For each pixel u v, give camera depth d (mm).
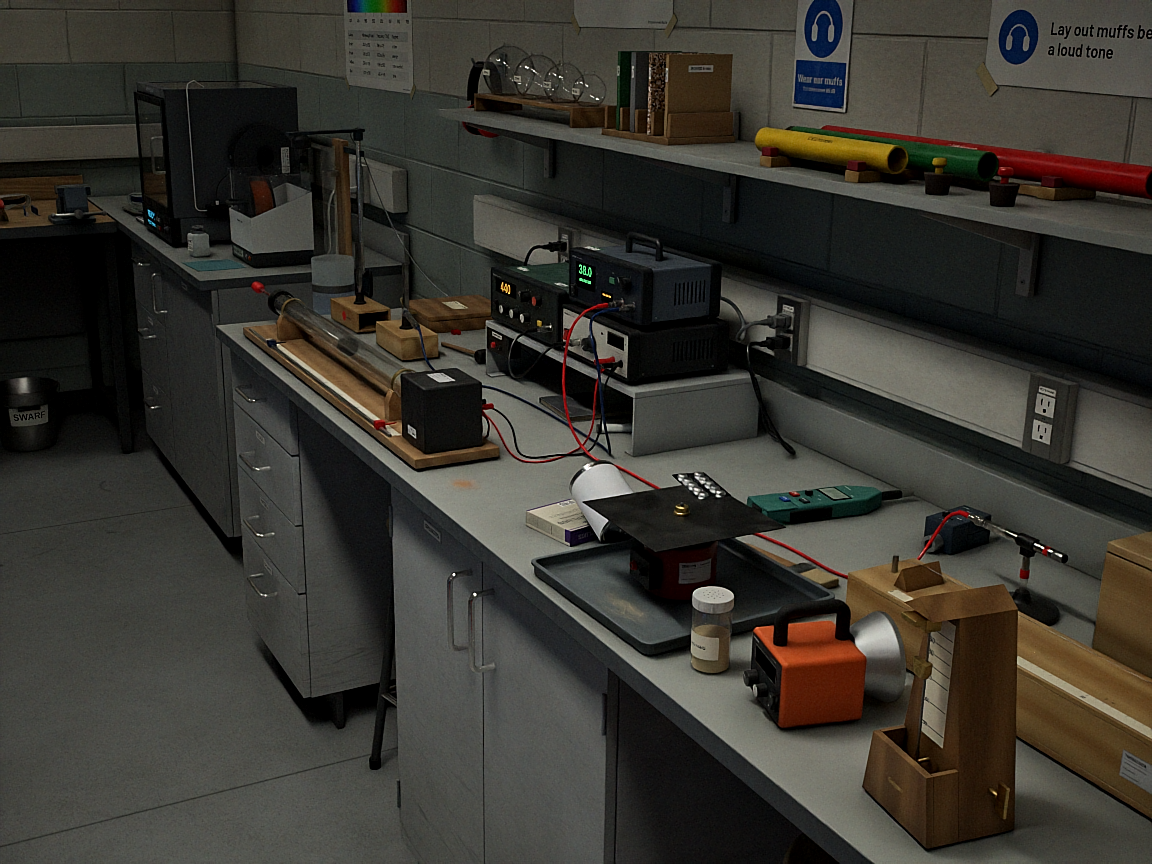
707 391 2463
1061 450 1900
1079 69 1870
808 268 2459
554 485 2277
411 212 4139
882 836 1323
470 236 3771
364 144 4428
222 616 3857
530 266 2895
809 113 2399
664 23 2769
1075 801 1386
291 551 3126
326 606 3161
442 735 2385
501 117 2996
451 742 2349
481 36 3543
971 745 1298
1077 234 1592
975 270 2094
